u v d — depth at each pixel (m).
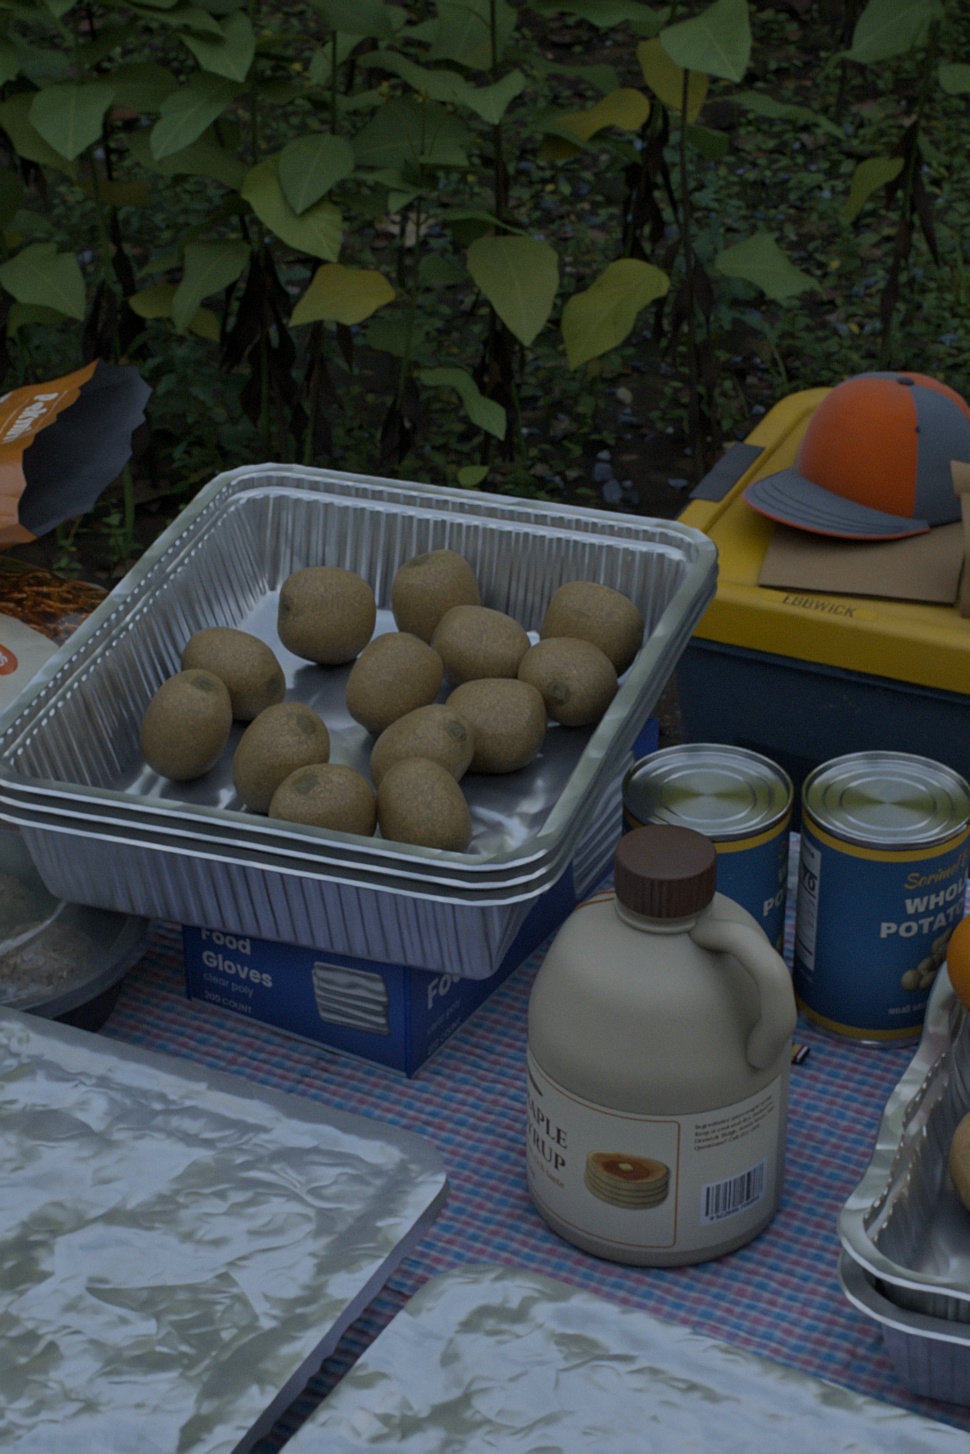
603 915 1.241
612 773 1.352
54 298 3.200
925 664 2.593
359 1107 1.363
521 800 1.417
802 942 1.399
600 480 3.568
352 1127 1.244
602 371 3.816
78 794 1.305
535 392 3.537
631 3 3.101
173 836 1.318
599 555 1.524
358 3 3.074
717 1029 1.217
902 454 2.719
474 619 1.478
